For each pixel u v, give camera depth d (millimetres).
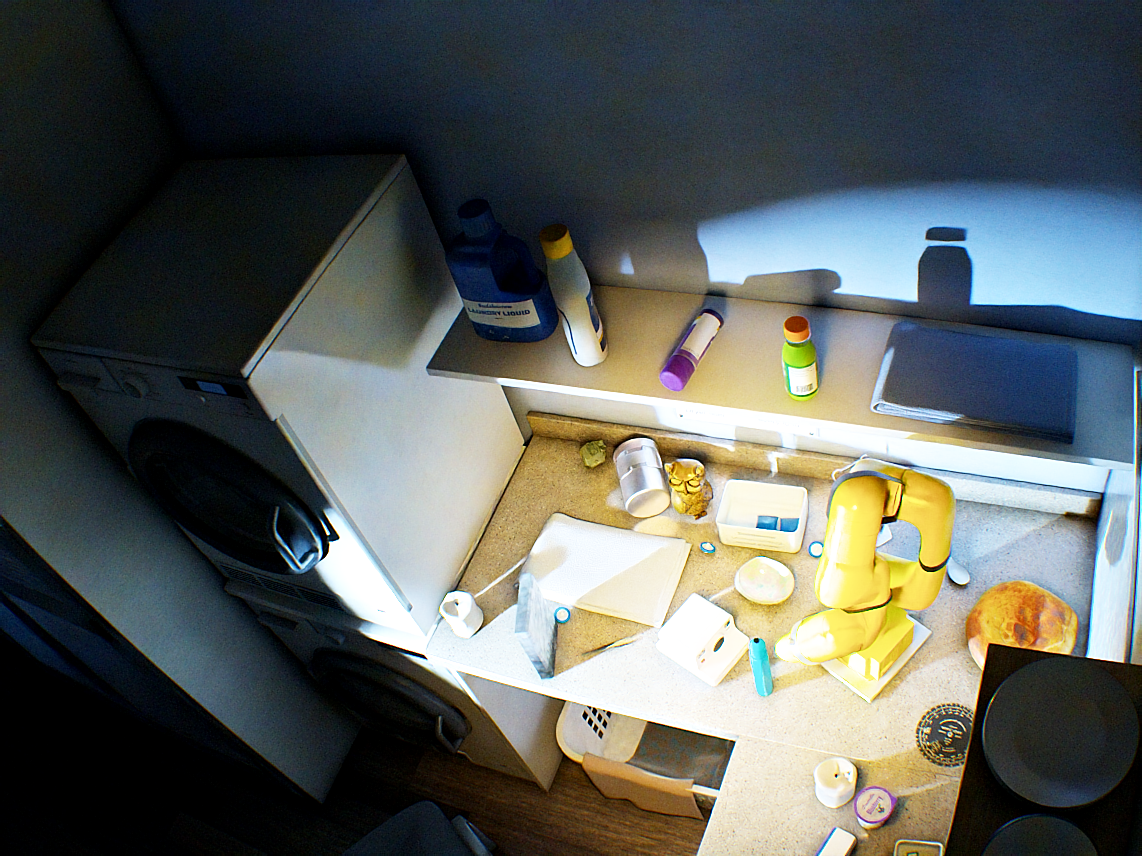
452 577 2134
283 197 1767
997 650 1143
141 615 2076
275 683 2552
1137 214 1322
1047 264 1466
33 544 1774
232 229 1739
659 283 1841
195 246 1735
